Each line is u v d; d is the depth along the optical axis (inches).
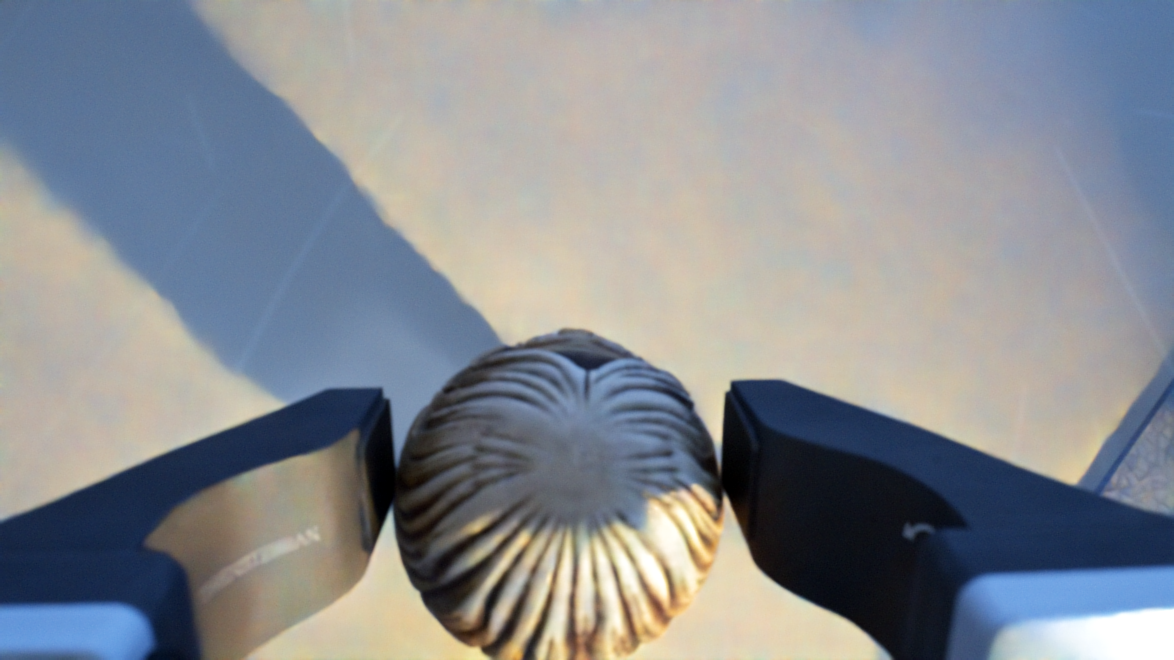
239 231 9.57
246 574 3.60
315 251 9.59
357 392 4.63
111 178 9.60
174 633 2.05
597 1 10.97
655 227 10.10
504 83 10.47
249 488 3.54
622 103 10.56
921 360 9.93
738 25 11.08
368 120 10.14
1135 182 10.99
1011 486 3.31
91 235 9.38
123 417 8.83
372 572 8.63
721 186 10.35
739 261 10.08
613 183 10.22
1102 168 11.00
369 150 10.02
